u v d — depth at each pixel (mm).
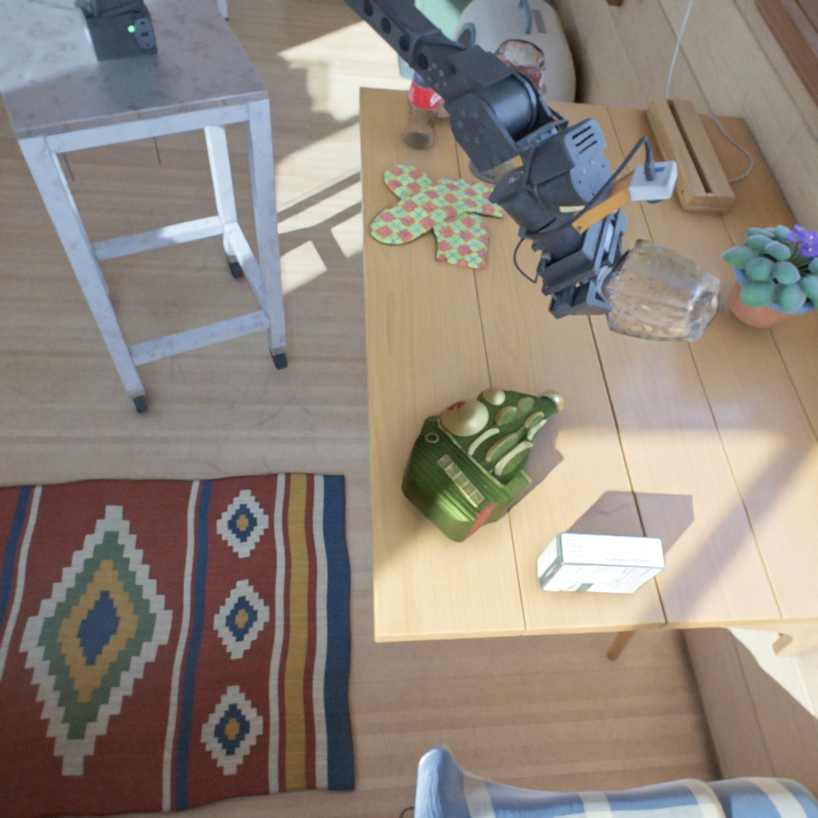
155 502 1516
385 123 1157
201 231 1713
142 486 1531
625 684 1450
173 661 1349
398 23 670
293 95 2379
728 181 1190
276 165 2174
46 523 1460
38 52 1087
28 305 1758
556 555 694
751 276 901
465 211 1047
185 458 1590
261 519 1531
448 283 979
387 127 1152
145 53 1118
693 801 917
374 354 893
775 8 1168
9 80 1042
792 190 1181
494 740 1356
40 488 1496
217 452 1609
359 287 1946
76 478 1527
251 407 1687
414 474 733
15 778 1210
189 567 1452
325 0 2739
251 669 1359
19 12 1137
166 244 1696
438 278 982
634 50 1795
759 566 803
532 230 702
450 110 667
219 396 1691
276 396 1714
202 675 1343
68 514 1477
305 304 1886
